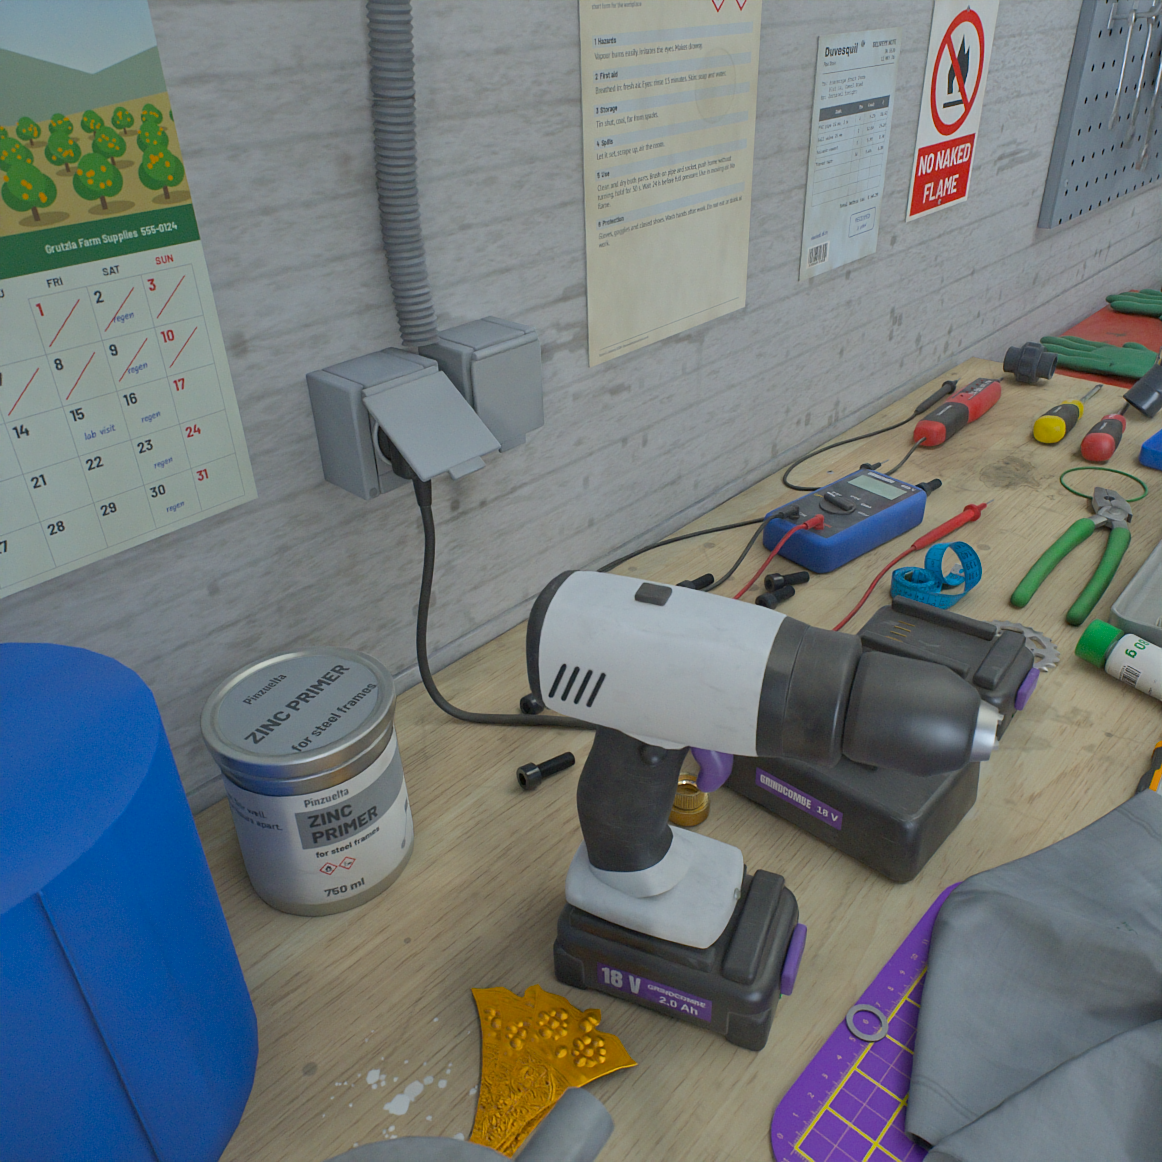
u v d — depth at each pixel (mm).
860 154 963
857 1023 491
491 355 627
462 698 729
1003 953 505
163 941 389
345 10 536
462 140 619
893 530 902
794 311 975
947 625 717
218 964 439
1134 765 647
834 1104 456
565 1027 487
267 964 535
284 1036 498
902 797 562
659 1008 496
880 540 894
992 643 700
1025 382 1242
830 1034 490
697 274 837
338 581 665
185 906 405
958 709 376
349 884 554
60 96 448
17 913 323
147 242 497
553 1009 495
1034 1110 433
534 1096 459
